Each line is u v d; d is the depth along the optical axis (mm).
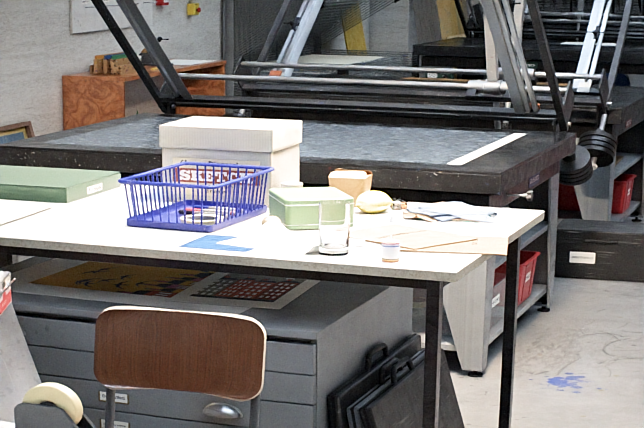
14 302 3890
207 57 10722
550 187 6023
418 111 6335
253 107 6702
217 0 10775
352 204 3921
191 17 10416
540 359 5521
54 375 3907
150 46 6363
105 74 8952
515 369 5390
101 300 3920
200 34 10577
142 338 3384
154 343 3380
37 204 4268
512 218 4095
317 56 11658
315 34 12235
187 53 10419
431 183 5120
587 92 7102
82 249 3722
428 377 3552
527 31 12351
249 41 11224
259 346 3294
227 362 3331
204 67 9734
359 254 3608
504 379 4285
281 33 10903
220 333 3335
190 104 6796
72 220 4024
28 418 2590
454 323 5263
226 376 3333
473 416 4844
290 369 3667
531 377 5288
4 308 3591
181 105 6821
